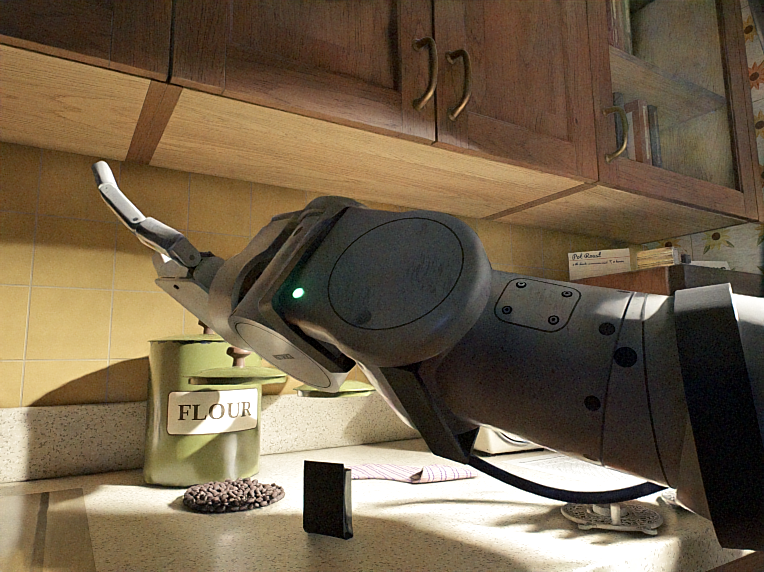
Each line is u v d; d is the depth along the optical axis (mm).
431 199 1095
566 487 668
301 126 742
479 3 895
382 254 248
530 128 928
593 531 501
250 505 582
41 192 799
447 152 843
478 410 237
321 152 837
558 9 1013
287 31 697
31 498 638
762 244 1335
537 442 229
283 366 328
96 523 542
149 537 498
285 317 250
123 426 804
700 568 491
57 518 556
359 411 1011
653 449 191
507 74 905
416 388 230
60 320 791
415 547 464
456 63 845
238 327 306
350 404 1003
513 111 906
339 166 899
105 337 819
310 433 955
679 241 1517
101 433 788
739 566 583
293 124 735
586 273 1196
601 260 1187
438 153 846
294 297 251
